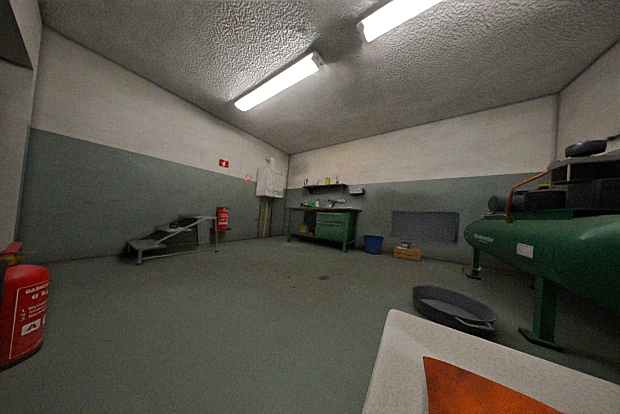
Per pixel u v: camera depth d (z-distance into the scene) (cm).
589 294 54.2
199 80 170.5
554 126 163.3
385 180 251.3
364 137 274.6
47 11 115.3
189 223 214.6
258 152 300.1
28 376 46.8
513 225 96.7
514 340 71.1
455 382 10.0
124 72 159.6
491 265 181.6
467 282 137.0
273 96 188.5
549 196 80.3
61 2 109.7
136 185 171.5
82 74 140.0
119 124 159.1
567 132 150.5
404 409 9.4
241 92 184.7
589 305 106.9
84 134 142.8
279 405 42.8
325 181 297.3
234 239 270.9
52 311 74.9
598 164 75.8
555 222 72.9
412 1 95.0
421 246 219.6
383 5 103.0
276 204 348.4
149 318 73.5
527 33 114.1
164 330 66.8
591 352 66.4
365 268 160.8
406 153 237.2
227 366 52.7
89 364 51.1
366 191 266.9
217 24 118.1
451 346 14.3
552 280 66.7
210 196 234.5
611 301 51.1
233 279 119.6
